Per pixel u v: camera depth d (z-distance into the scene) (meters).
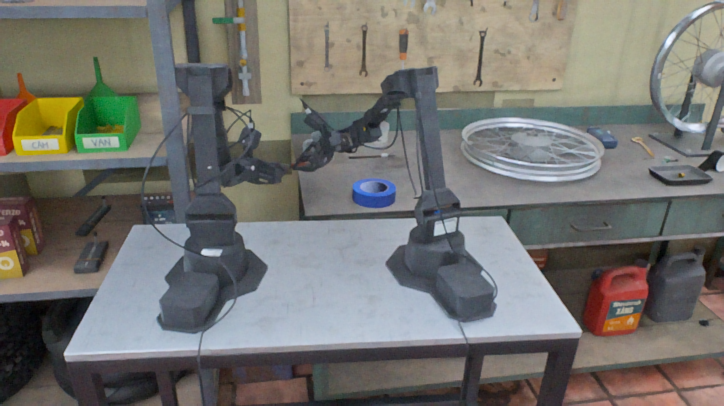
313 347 1.023
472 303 1.078
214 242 1.158
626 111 2.225
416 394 2.038
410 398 1.746
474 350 1.067
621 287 2.034
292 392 2.032
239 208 2.189
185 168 1.420
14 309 1.822
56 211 1.928
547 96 2.188
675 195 1.644
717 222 1.750
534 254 2.287
